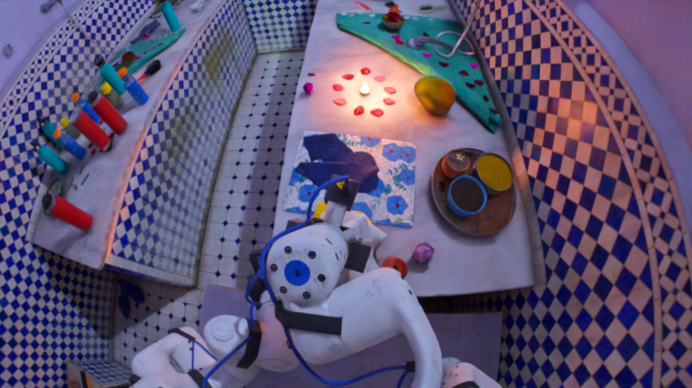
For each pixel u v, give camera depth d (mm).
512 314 735
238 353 320
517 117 769
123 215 832
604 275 379
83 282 1037
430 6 1174
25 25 431
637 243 295
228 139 1816
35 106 645
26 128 609
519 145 769
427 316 750
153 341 1224
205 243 1503
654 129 248
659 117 238
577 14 391
